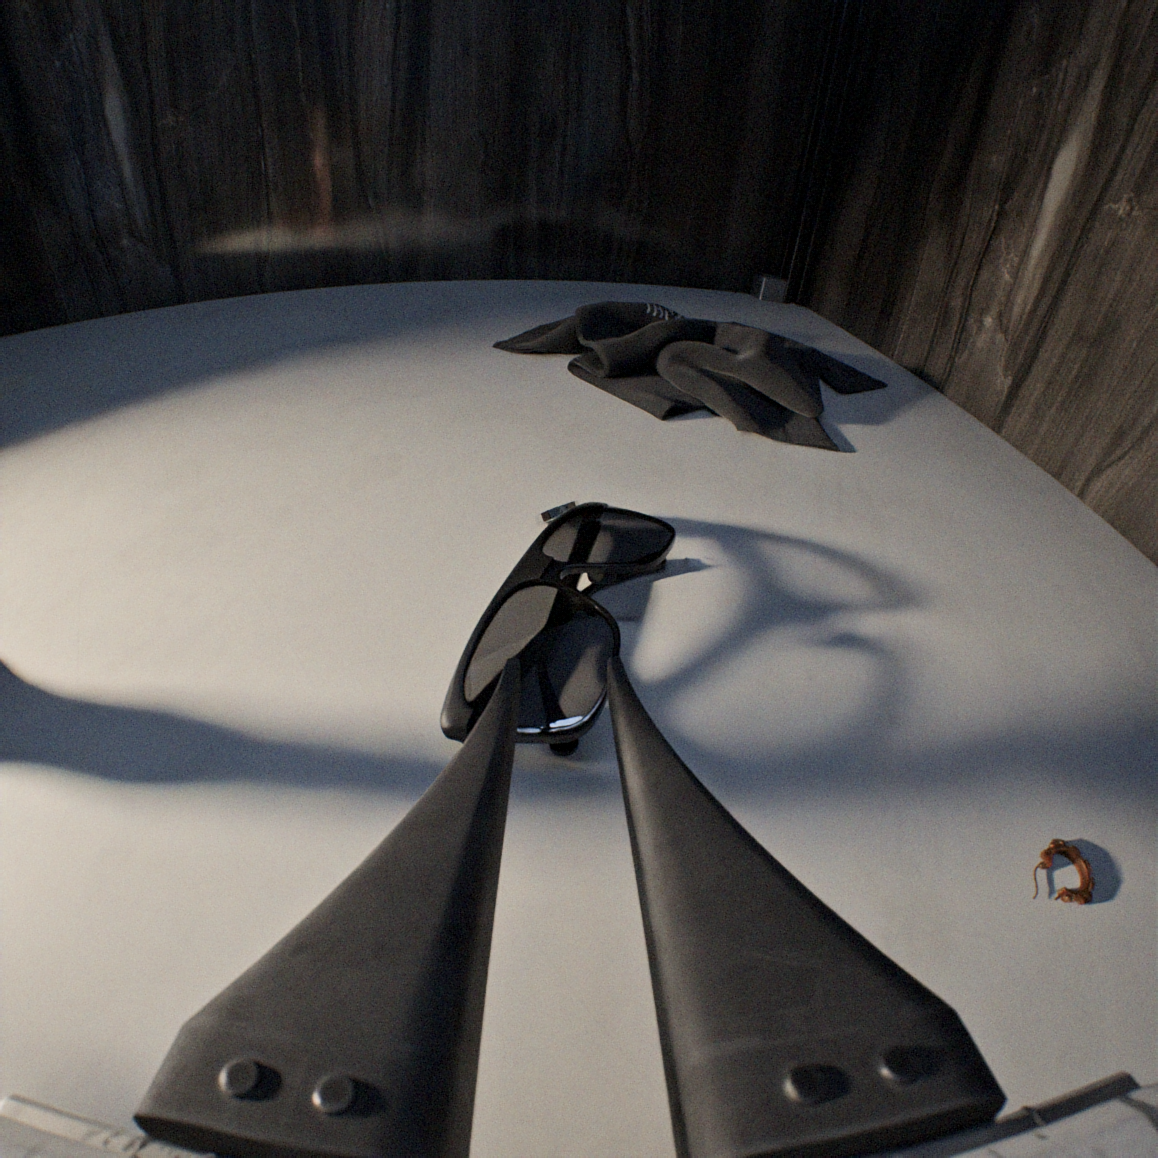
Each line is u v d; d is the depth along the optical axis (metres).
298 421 0.378
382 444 0.357
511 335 0.538
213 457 0.337
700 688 0.227
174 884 0.146
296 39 0.469
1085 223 0.344
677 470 0.356
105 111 0.457
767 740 0.209
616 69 0.560
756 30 0.539
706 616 0.258
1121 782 0.192
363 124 0.554
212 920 0.140
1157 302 0.303
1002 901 0.157
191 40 0.437
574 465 0.351
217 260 0.618
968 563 0.309
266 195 0.582
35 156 0.460
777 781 0.195
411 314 0.583
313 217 0.616
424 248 0.677
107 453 0.338
